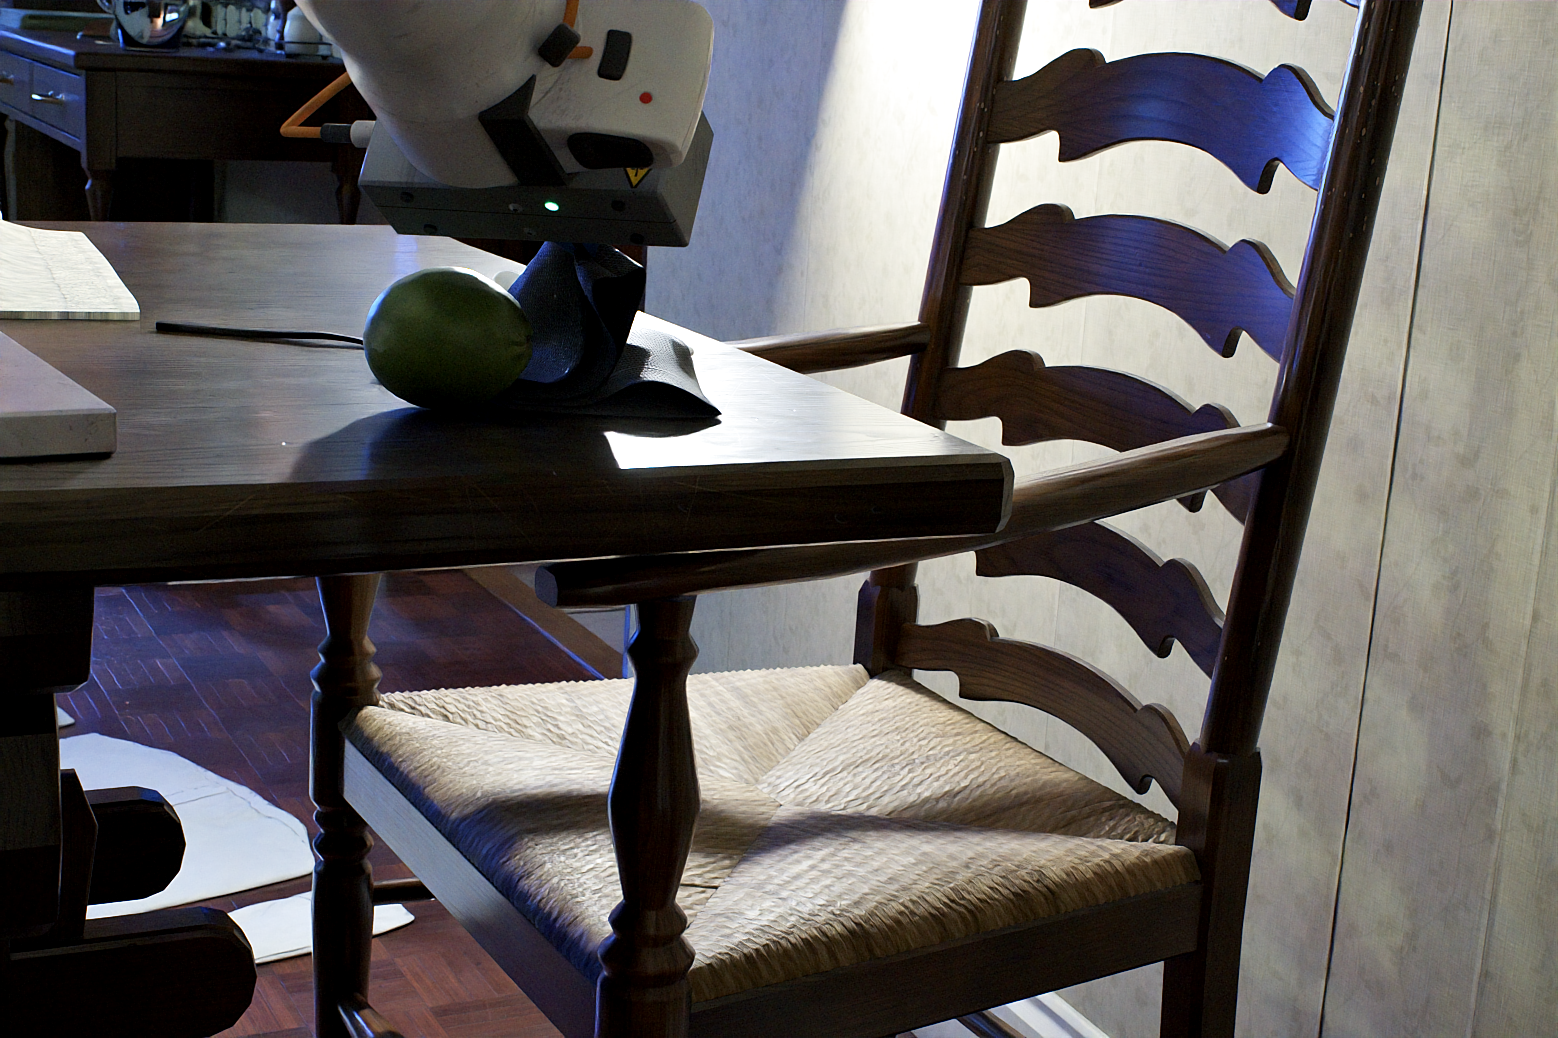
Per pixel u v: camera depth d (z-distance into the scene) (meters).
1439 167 1.405
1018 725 1.913
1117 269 1.500
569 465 0.854
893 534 0.911
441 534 0.818
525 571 3.639
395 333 0.918
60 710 2.795
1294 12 1.358
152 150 3.489
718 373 1.085
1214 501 1.640
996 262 1.600
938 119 2.000
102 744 2.690
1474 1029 1.408
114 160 3.454
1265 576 1.314
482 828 1.317
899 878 1.267
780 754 1.504
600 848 1.279
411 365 0.919
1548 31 1.315
